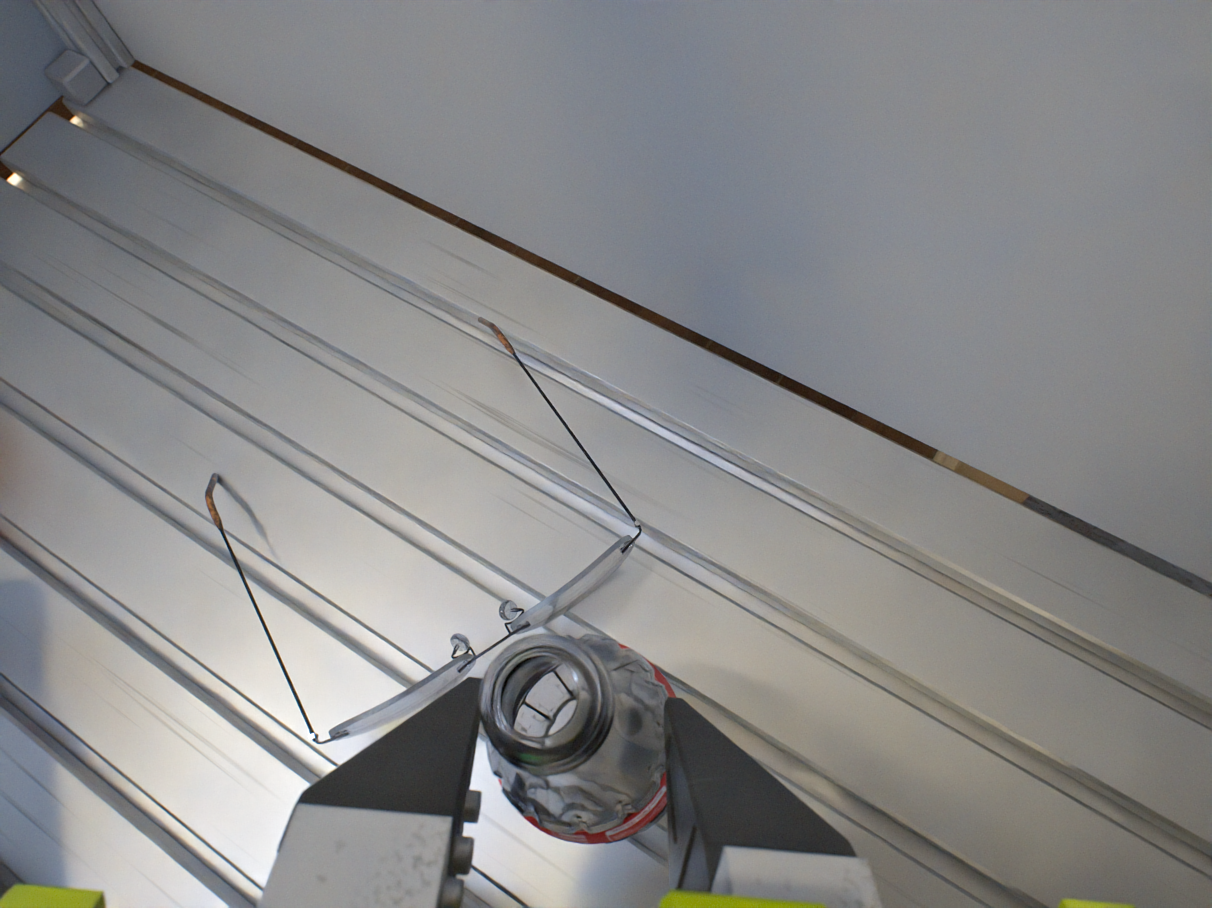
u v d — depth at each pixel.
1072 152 0.198
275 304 0.398
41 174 0.443
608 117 0.283
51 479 0.369
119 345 0.410
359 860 0.116
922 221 0.243
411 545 0.345
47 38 0.444
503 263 0.397
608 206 0.328
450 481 0.355
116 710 0.327
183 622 0.339
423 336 0.384
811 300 0.305
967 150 0.214
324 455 0.364
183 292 0.405
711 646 0.319
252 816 0.307
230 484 0.362
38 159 0.447
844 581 0.325
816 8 0.204
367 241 0.409
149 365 0.404
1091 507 0.316
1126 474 0.288
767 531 0.336
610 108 0.278
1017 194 0.217
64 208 0.448
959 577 0.329
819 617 0.320
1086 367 0.256
